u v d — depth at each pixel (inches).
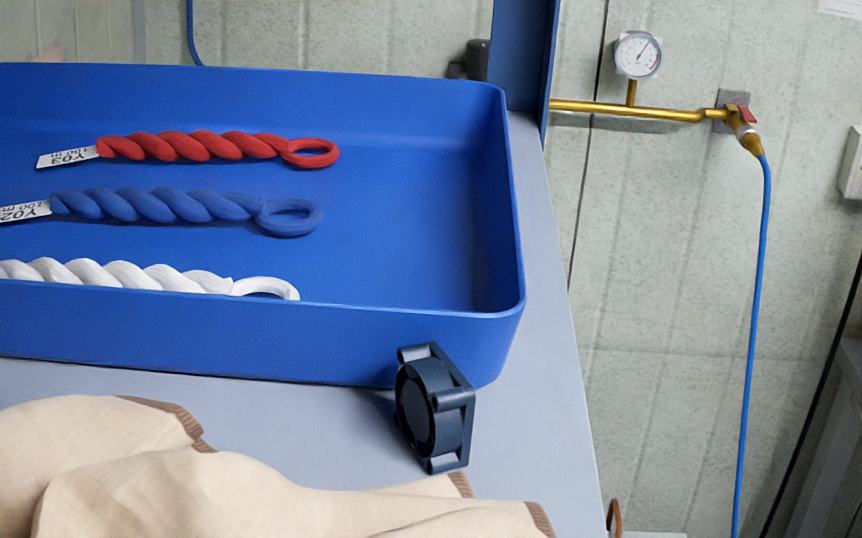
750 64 43.35
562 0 42.27
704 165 46.02
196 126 21.38
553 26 21.76
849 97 43.89
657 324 50.53
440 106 21.20
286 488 10.58
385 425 13.32
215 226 17.72
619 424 53.85
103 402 11.16
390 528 10.89
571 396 14.15
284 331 13.21
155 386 13.68
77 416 10.78
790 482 55.90
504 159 17.81
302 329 13.17
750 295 49.54
